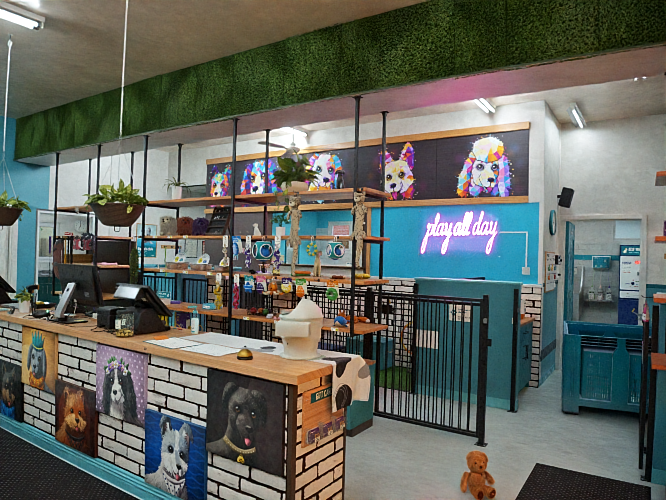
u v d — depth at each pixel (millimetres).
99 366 3122
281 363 2475
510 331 4835
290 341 2584
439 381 5227
